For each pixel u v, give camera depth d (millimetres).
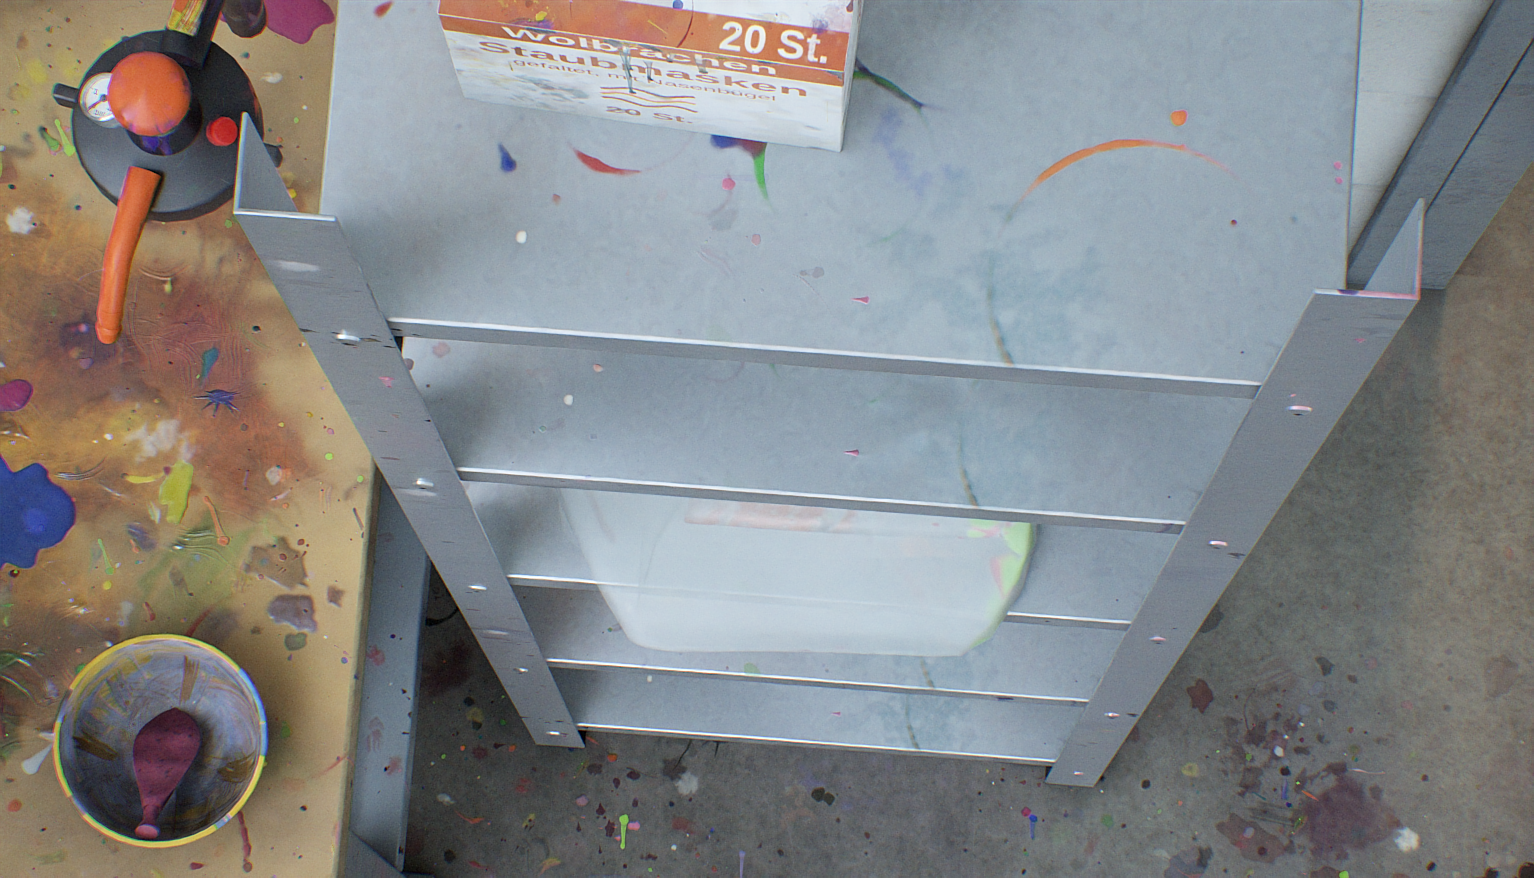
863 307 1774
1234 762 3345
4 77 2566
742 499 2150
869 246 1779
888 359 1773
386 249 1780
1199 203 1780
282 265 1662
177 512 2523
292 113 2561
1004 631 2860
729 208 1782
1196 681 3355
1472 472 3379
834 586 2482
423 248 1780
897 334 1773
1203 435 2129
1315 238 1777
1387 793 3340
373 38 1795
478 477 2147
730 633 2861
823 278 1777
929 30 1793
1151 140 1784
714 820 3342
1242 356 1770
